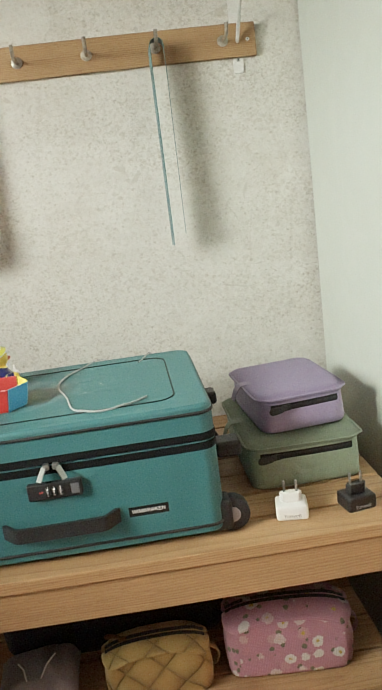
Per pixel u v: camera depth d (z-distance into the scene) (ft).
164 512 3.249
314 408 3.791
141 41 4.504
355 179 3.928
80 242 4.792
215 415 5.166
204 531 3.294
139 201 4.773
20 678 3.736
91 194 4.730
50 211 4.726
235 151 4.767
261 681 3.806
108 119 4.636
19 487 3.149
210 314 4.997
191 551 3.224
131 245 4.832
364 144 3.709
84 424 3.120
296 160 4.823
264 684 3.780
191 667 3.722
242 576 3.262
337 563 3.300
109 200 4.751
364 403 4.332
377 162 3.563
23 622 3.198
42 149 4.633
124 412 3.183
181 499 3.244
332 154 4.273
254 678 3.837
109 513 3.171
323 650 3.780
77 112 4.605
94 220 4.770
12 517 3.177
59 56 4.472
